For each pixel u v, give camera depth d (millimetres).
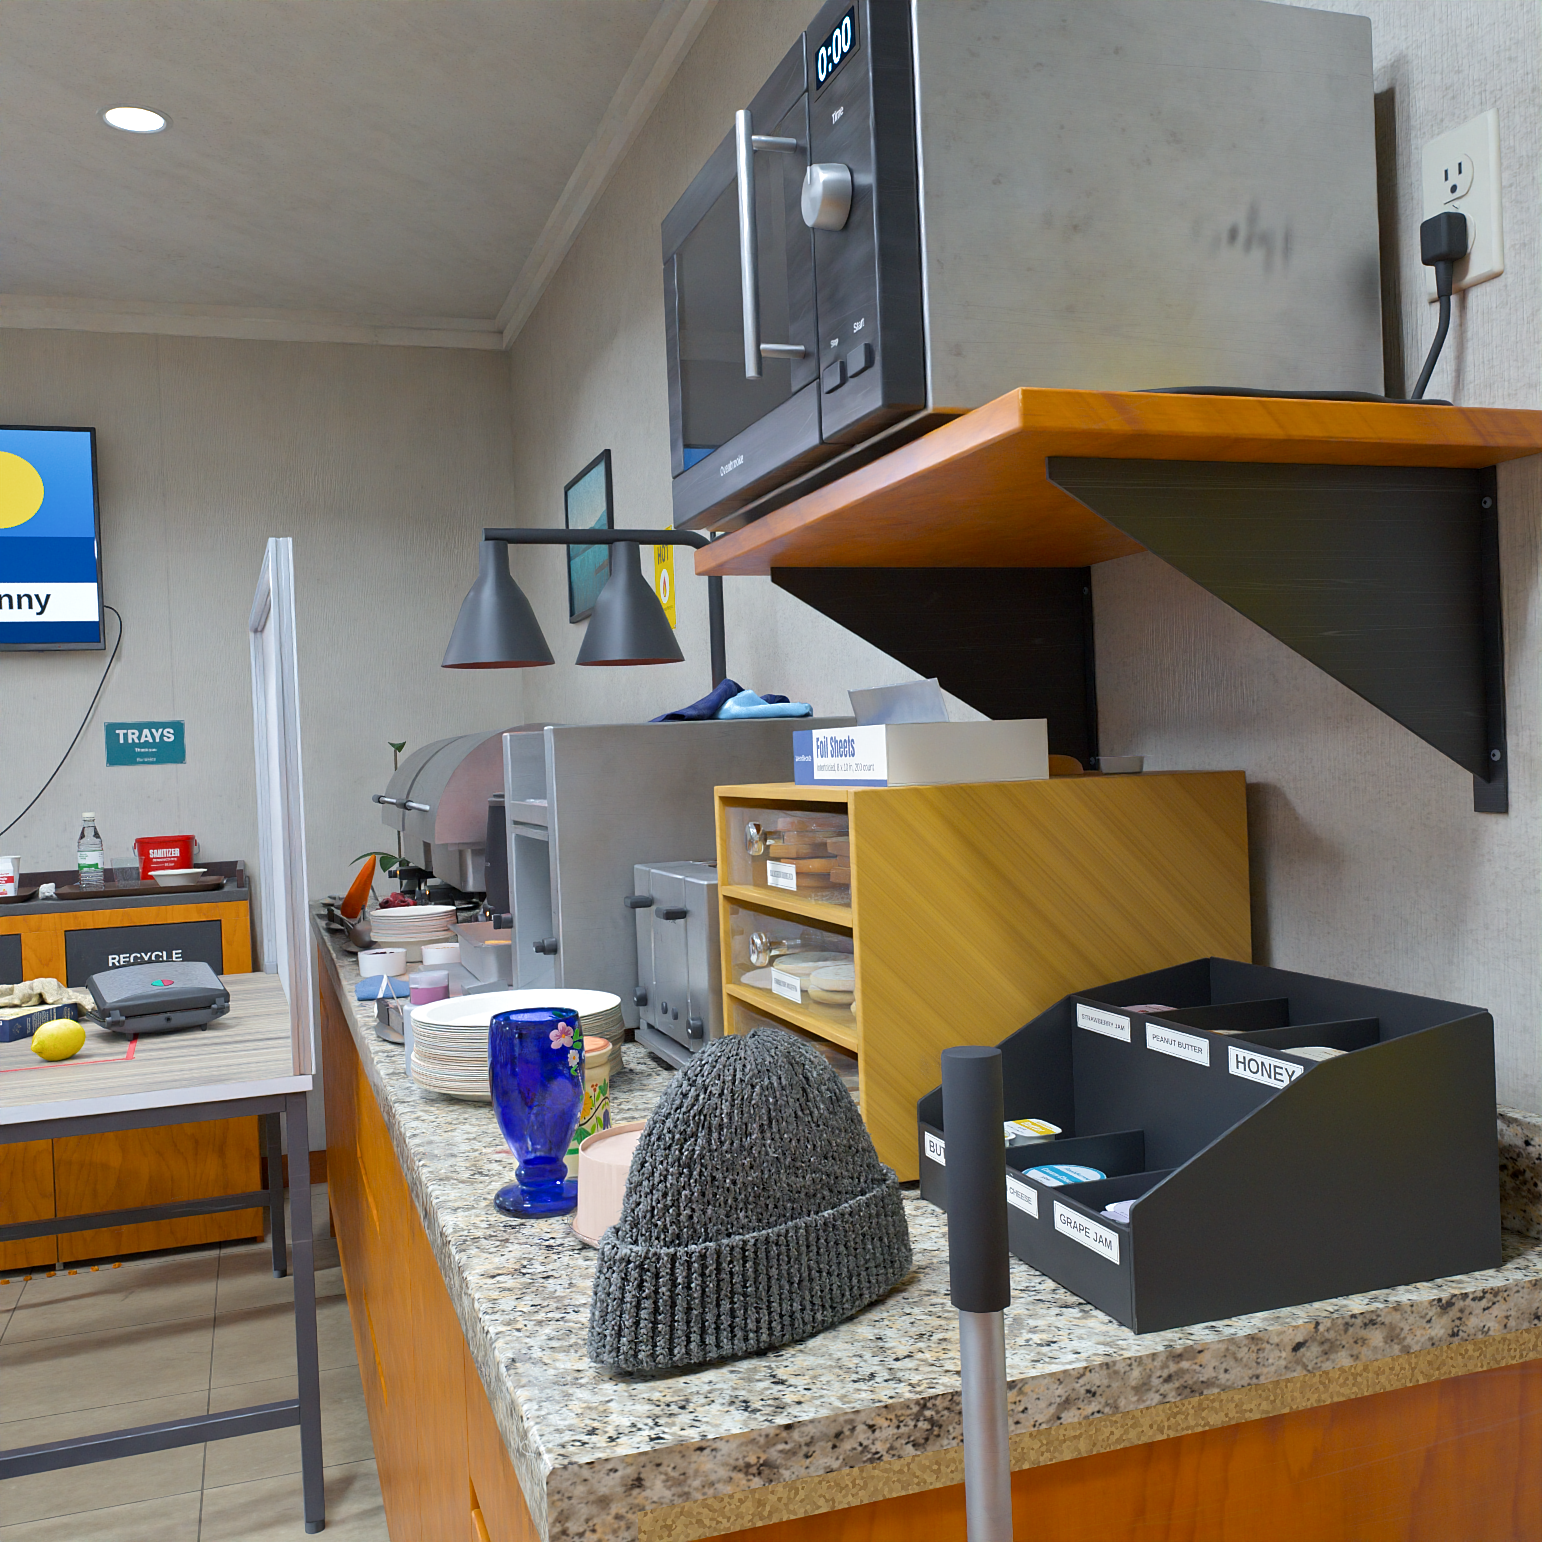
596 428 3643
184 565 4466
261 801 3738
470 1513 1240
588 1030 1538
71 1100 2346
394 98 3129
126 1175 3906
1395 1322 903
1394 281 1121
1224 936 1267
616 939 1814
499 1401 884
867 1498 792
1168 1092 1069
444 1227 1140
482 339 4731
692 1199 858
